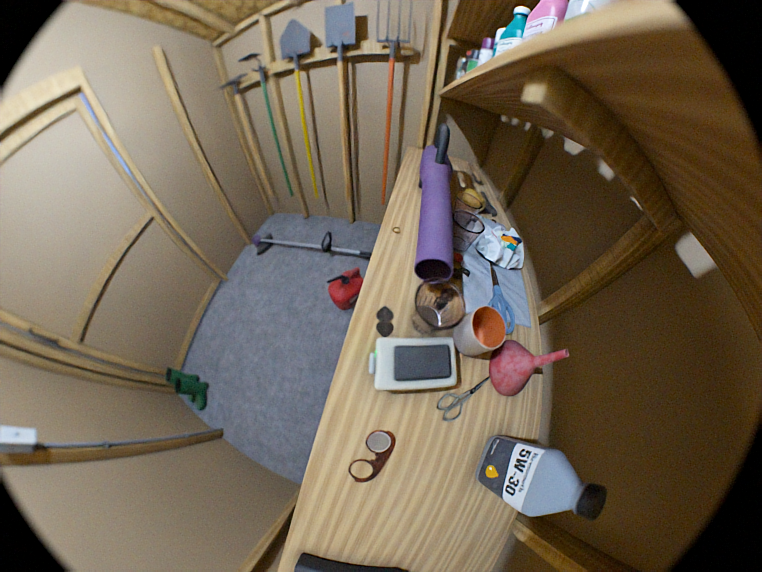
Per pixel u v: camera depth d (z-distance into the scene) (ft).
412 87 1.963
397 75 1.788
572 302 0.757
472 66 0.751
